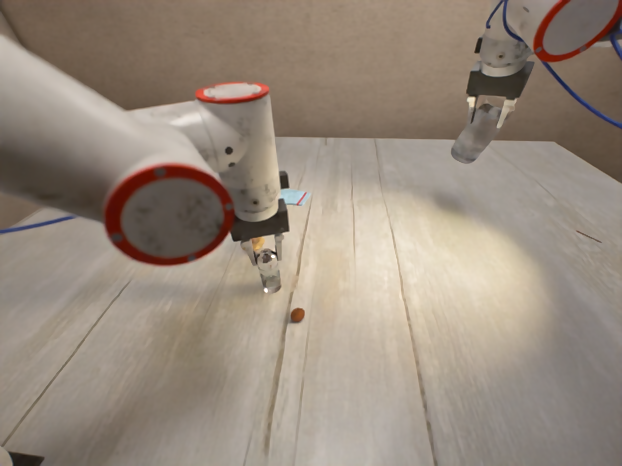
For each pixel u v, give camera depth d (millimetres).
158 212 164
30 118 120
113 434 336
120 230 158
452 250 582
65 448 326
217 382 381
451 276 525
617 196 734
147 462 314
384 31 1003
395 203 733
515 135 1191
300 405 356
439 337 427
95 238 644
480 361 396
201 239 192
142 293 510
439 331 435
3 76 113
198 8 1023
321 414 348
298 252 589
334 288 509
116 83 1247
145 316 470
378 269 544
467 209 703
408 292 497
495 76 443
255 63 1124
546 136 1178
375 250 588
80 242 634
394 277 526
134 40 1121
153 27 1082
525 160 925
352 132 1268
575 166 881
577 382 370
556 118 1127
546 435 325
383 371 388
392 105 1169
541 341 417
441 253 576
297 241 618
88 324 460
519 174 847
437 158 955
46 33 1143
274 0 981
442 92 1113
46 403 365
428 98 1134
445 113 1165
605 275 518
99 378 390
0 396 374
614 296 480
